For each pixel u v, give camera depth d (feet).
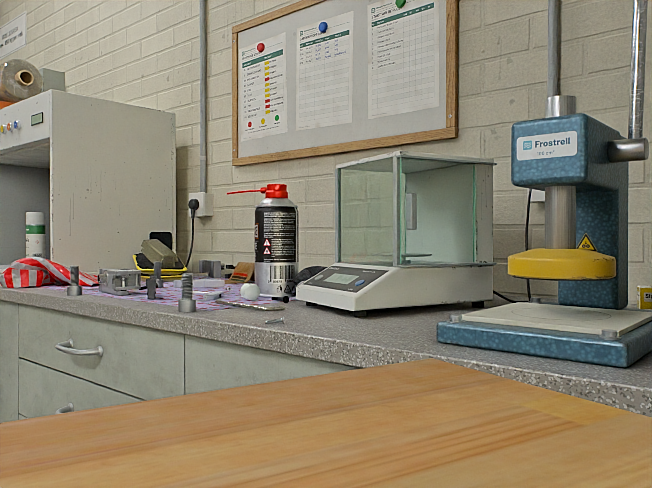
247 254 5.922
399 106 4.617
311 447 0.854
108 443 0.873
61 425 0.957
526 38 3.969
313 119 5.241
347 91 4.973
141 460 0.806
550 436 0.902
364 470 0.770
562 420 0.981
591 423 0.966
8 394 4.743
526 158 2.229
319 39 5.185
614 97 3.601
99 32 7.939
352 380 1.254
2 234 7.114
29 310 4.455
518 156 2.250
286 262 3.898
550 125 2.168
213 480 0.739
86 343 3.842
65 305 3.899
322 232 5.232
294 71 5.399
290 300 3.711
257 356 2.712
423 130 4.473
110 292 4.106
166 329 3.099
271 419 0.986
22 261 4.797
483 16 4.178
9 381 4.728
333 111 5.081
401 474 0.757
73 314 3.964
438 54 4.379
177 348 3.145
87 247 5.641
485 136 4.173
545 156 2.180
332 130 5.092
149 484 0.728
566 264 2.113
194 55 6.500
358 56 4.893
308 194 5.345
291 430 0.930
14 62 7.823
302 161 5.393
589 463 0.795
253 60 5.778
